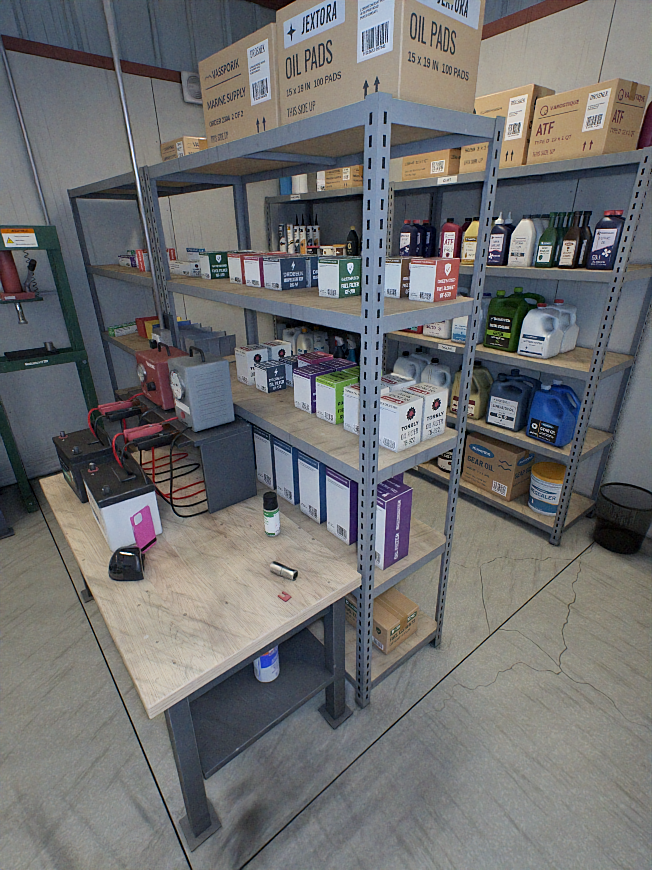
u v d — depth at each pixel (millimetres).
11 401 2986
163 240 1954
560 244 2136
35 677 1777
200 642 1147
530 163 2070
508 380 2502
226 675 1194
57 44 2664
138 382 3456
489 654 1822
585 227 2044
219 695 1443
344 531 1629
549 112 1959
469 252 2406
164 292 2022
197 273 2152
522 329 2293
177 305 3460
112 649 1882
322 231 3814
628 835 1297
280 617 1214
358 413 1451
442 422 1459
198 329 2606
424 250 2758
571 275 2008
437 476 2948
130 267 2748
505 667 1769
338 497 1599
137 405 1868
